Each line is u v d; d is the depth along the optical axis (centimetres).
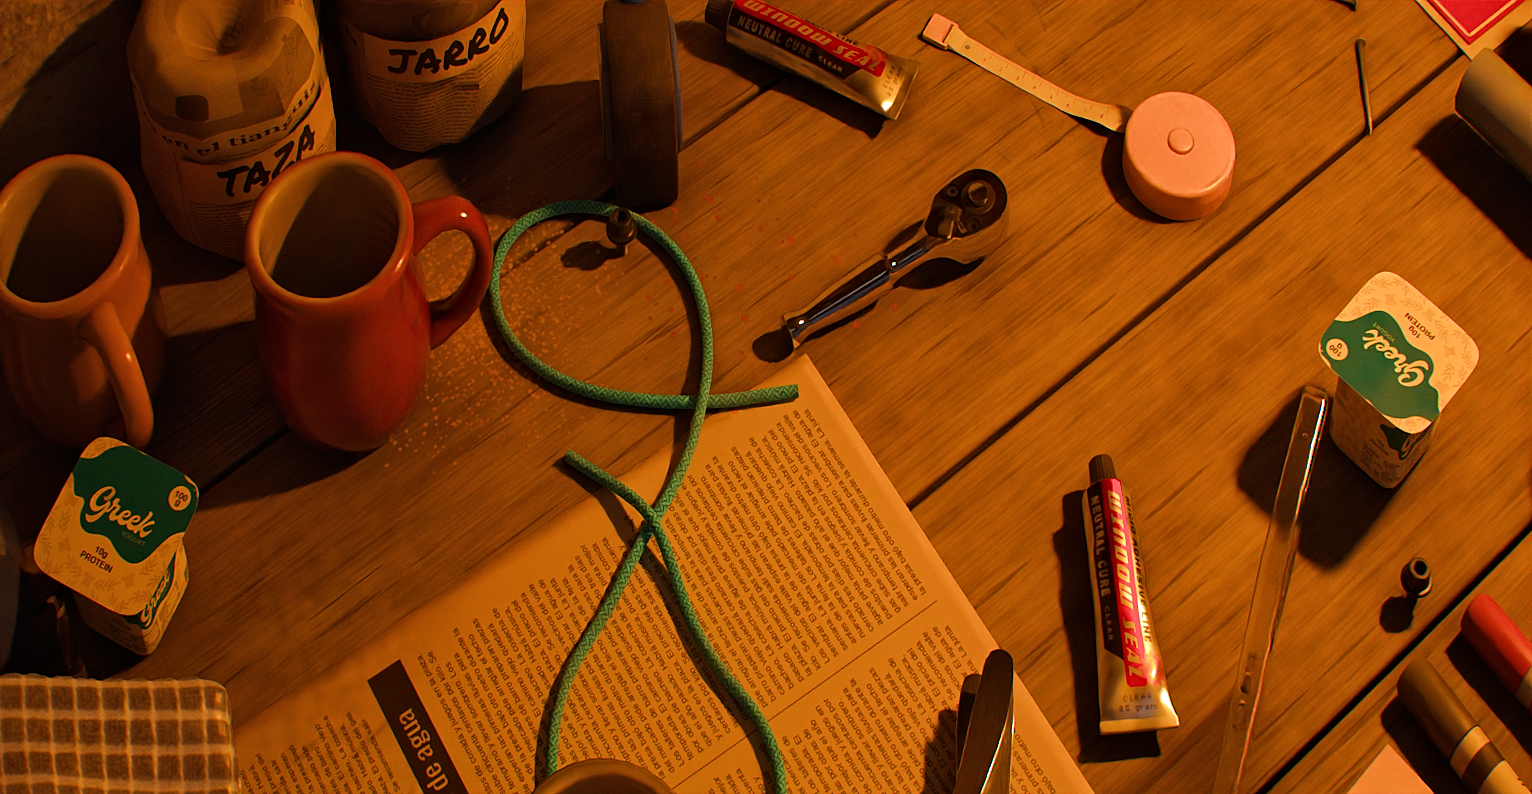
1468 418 116.5
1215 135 123.7
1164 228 122.7
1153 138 123.6
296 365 111.2
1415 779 106.1
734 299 120.6
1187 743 107.6
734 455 115.8
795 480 115.0
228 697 101.2
